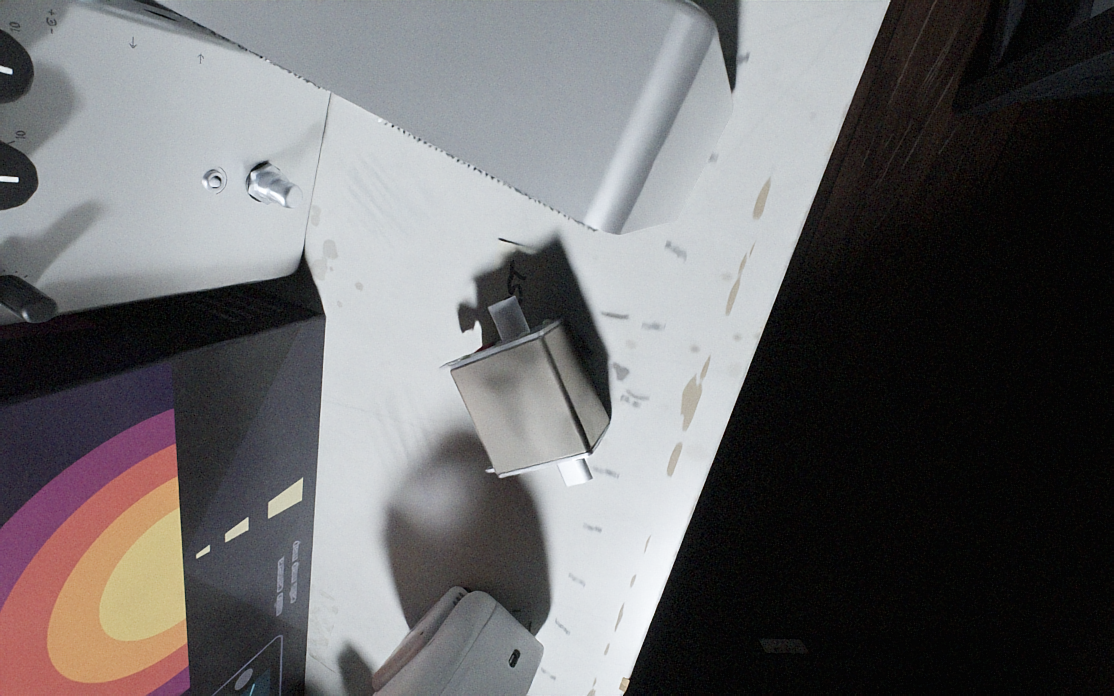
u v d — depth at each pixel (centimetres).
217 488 22.4
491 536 25.5
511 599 26.2
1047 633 85.7
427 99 10.1
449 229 21.7
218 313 22.7
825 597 97.4
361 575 29.7
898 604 93.0
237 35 11.3
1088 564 80.9
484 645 22.4
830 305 83.7
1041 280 73.4
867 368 84.3
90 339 18.4
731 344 19.0
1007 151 70.9
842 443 88.8
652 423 20.9
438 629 23.6
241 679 28.2
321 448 28.0
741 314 18.6
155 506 19.9
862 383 85.1
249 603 26.8
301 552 29.5
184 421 19.8
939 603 90.4
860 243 79.9
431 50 9.9
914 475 86.2
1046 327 74.7
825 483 91.6
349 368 25.8
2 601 16.0
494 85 9.6
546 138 9.5
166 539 20.8
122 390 17.3
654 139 9.2
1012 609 86.5
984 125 71.0
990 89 59.5
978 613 88.6
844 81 15.7
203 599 23.7
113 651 20.2
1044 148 69.5
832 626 98.5
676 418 20.5
